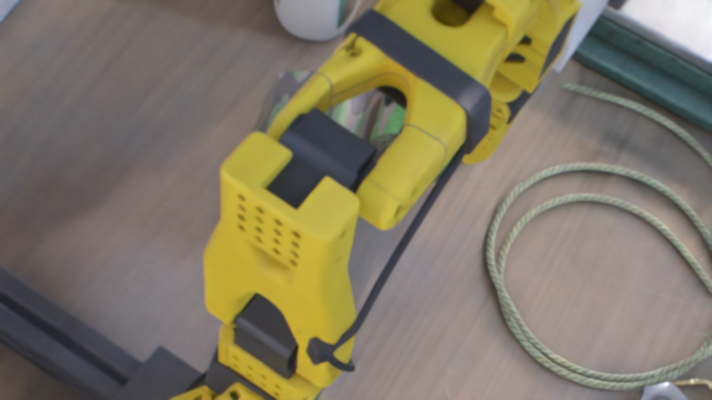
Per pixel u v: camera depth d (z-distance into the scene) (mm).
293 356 568
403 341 752
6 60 767
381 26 490
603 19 832
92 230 738
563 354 770
